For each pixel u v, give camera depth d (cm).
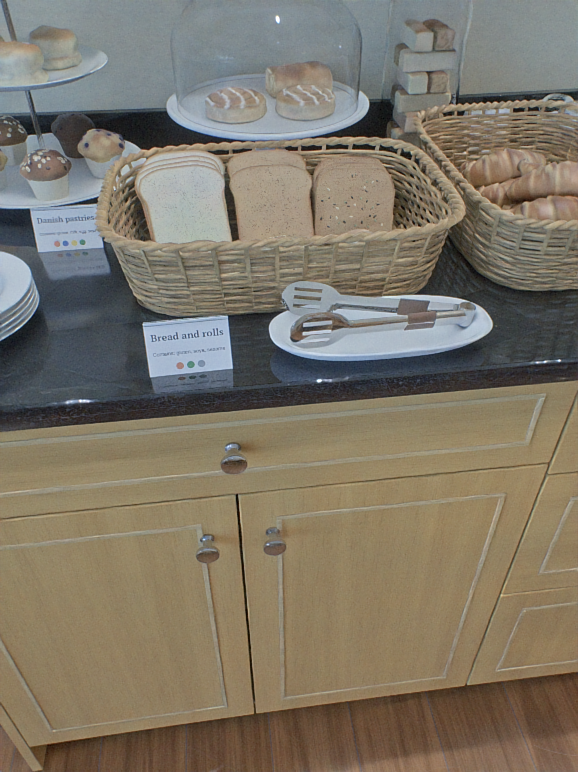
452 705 124.4
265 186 78.3
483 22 107.3
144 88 107.0
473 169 87.7
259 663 101.6
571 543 90.6
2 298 64.1
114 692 101.4
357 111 90.8
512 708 124.1
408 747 118.7
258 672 103.5
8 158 96.3
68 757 117.8
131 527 75.9
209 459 70.1
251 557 83.0
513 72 113.2
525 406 71.1
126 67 104.6
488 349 64.3
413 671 110.5
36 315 69.3
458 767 116.2
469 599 96.7
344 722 122.0
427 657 107.8
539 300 71.3
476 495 80.5
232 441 68.8
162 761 117.1
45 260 78.6
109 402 58.8
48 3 97.8
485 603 98.5
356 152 83.9
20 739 107.5
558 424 73.8
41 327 67.5
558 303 70.8
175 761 117.1
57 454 66.6
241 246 61.5
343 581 89.5
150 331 59.7
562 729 121.3
